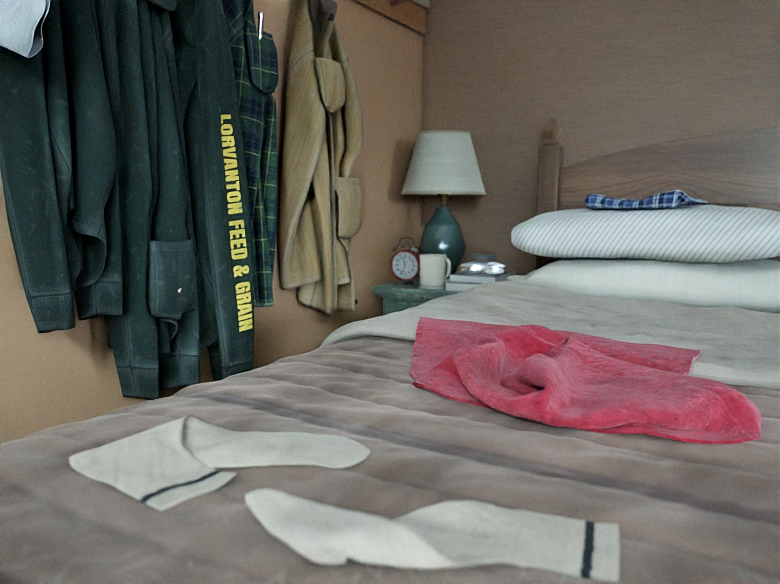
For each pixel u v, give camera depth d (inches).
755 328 47.03
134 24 44.93
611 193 79.02
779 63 73.78
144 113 45.22
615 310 54.77
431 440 25.39
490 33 89.38
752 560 16.87
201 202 52.09
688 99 78.57
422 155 84.57
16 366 45.75
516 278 67.10
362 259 84.01
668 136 80.04
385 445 24.49
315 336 76.23
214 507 19.19
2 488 19.06
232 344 53.10
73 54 41.41
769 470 22.91
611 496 20.46
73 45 41.37
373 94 83.75
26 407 46.57
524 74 87.73
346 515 17.02
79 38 41.35
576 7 83.65
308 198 69.03
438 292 78.65
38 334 46.99
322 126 65.51
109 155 42.73
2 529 16.59
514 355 36.83
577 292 63.45
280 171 68.92
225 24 51.37
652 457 24.05
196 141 51.89
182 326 50.49
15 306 45.42
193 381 50.58
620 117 82.47
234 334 53.21
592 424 25.99
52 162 40.36
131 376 48.32
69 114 42.53
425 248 86.99
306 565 15.83
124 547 16.08
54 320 41.32
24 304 45.96
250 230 54.69
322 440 24.26
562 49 85.02
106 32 45.59
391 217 89.76
